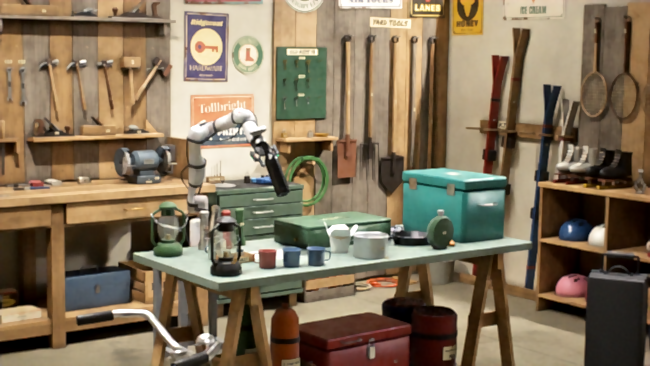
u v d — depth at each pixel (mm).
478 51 8429
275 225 5667
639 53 7203
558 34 7778
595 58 7461
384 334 5537
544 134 7764
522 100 8091
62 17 6673
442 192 5798
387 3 8272
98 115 6999
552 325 7124
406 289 6179
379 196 8425
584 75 7584
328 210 8149
